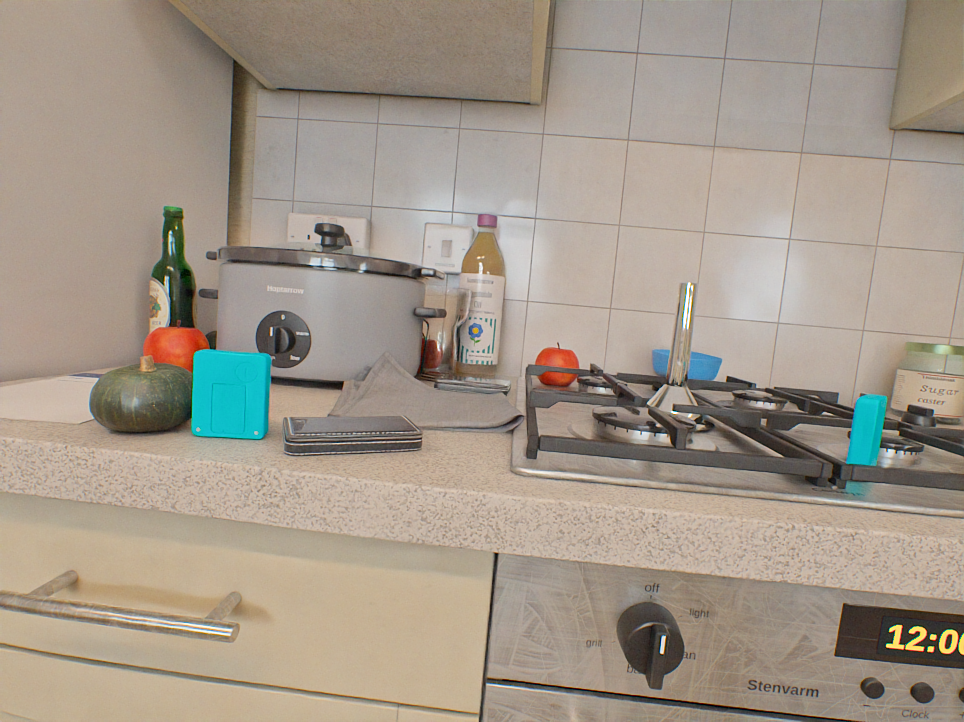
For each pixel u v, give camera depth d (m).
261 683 0.355
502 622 0.339
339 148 0.882
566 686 0.341
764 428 0.470
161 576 0.352
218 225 0.836
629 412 0.465
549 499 0.308
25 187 0.508
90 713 0.366
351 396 0.562
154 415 0.352
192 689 0.358
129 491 0.324
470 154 0.869
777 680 0.331
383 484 0.312
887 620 0.321
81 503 0.351
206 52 0.763
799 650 0.328
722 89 0.834
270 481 0.317
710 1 0.823
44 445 0.325
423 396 0.595
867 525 0.306
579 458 0.384
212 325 0.846
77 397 0.449
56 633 0.362
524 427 0.473
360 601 0.344
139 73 0.640
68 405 0.418
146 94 0.655
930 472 0.351
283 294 0.583
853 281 0.848
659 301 0.871
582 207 0.865
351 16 0.631
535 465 0.356
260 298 0.589
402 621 0.343
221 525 0.346
